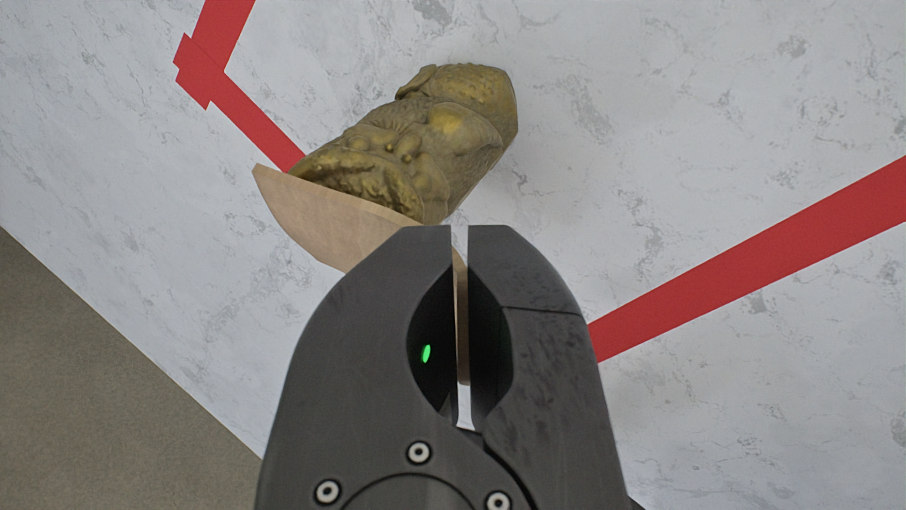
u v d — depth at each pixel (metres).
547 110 0.288
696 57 0.247
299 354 0.117
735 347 0.318
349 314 0.127
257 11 0.328
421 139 0.229
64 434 1.904
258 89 0.359
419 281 0.138
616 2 0.248
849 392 0.304
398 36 0.300
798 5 0.223
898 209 0.247
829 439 0.325
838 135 0.241
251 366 0.552
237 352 0.549
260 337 0.517
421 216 0.214
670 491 0.403
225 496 2.107
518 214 0.329
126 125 0.432
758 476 0.362
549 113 0.289
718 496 0.386
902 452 0.310
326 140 0.359
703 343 0.325
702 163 0.271
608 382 0.371
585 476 0.095
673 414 0.363
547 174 0.308
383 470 0.096
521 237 0.159
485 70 0.277
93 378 2.034
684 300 0.315
